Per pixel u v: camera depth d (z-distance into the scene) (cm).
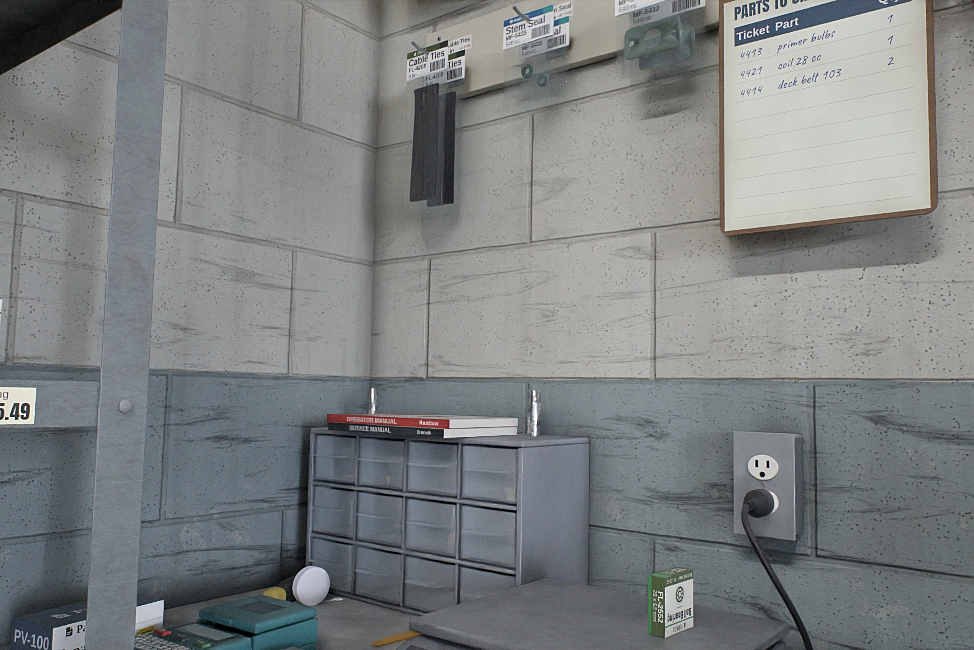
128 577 57.9
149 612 87.1
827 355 92.5
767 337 96.9
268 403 122.0
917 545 85.4
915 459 86.1
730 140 95.0
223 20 118.0
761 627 79.7
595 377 111.2
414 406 131.8
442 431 100.8
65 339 98.6
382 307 138.1
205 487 113.1
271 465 122.1
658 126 108.1
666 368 104.7
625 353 108.6
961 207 85.2
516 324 120.2
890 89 84.6
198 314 113.1
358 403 136.6
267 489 121.4
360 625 101.7
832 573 90.4
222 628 90.4
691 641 74.6
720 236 101.5
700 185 103.7
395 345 135.5
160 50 61.3
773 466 90.3
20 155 95.2
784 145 91.0
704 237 102.9
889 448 87.8
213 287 115.2
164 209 109.6
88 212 101.4
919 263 87.3
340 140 135.3
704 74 104.5
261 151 122.5
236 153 119.0
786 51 91.7
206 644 78.9
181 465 110.3
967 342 84.0
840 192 86.9
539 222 119.0
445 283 129.6
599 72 114.5
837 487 90.8
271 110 124.3
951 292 85.2
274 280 123.7
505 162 123.9
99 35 103.2
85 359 100.5
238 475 117.4
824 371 92.6
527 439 101.9
